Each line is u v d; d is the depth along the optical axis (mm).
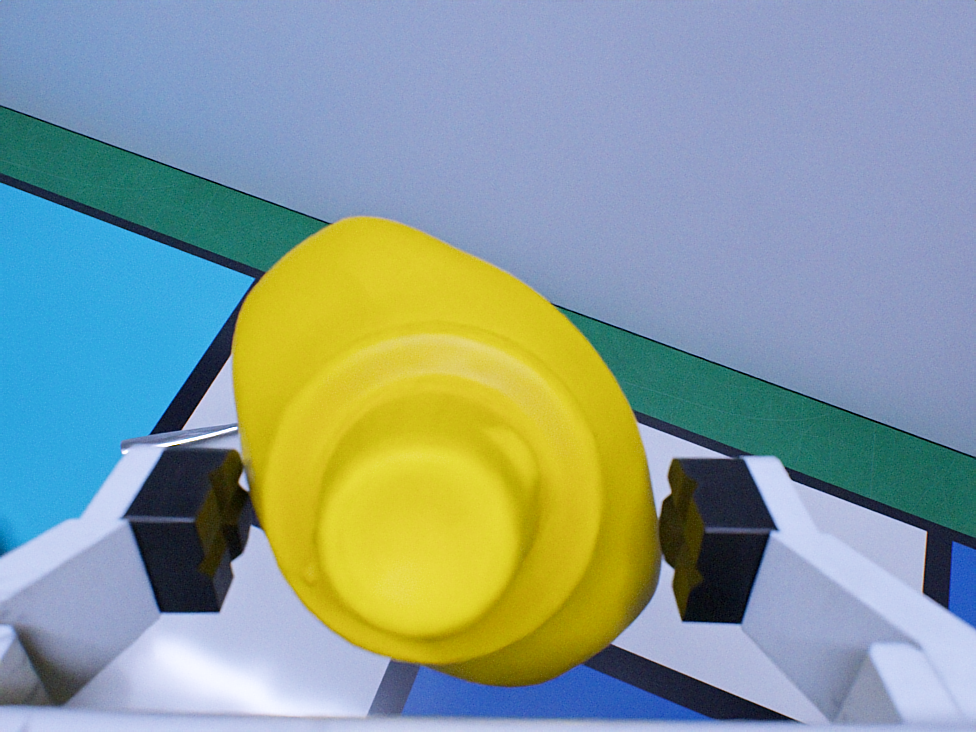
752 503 92
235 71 579
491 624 81
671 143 479
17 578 78
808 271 528
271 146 644
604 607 108
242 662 514
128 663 508
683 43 417
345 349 82
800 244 510
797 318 575
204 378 620
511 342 82
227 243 692
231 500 104
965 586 578
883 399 618
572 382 97
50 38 632
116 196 710
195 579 93
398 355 81
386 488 61
